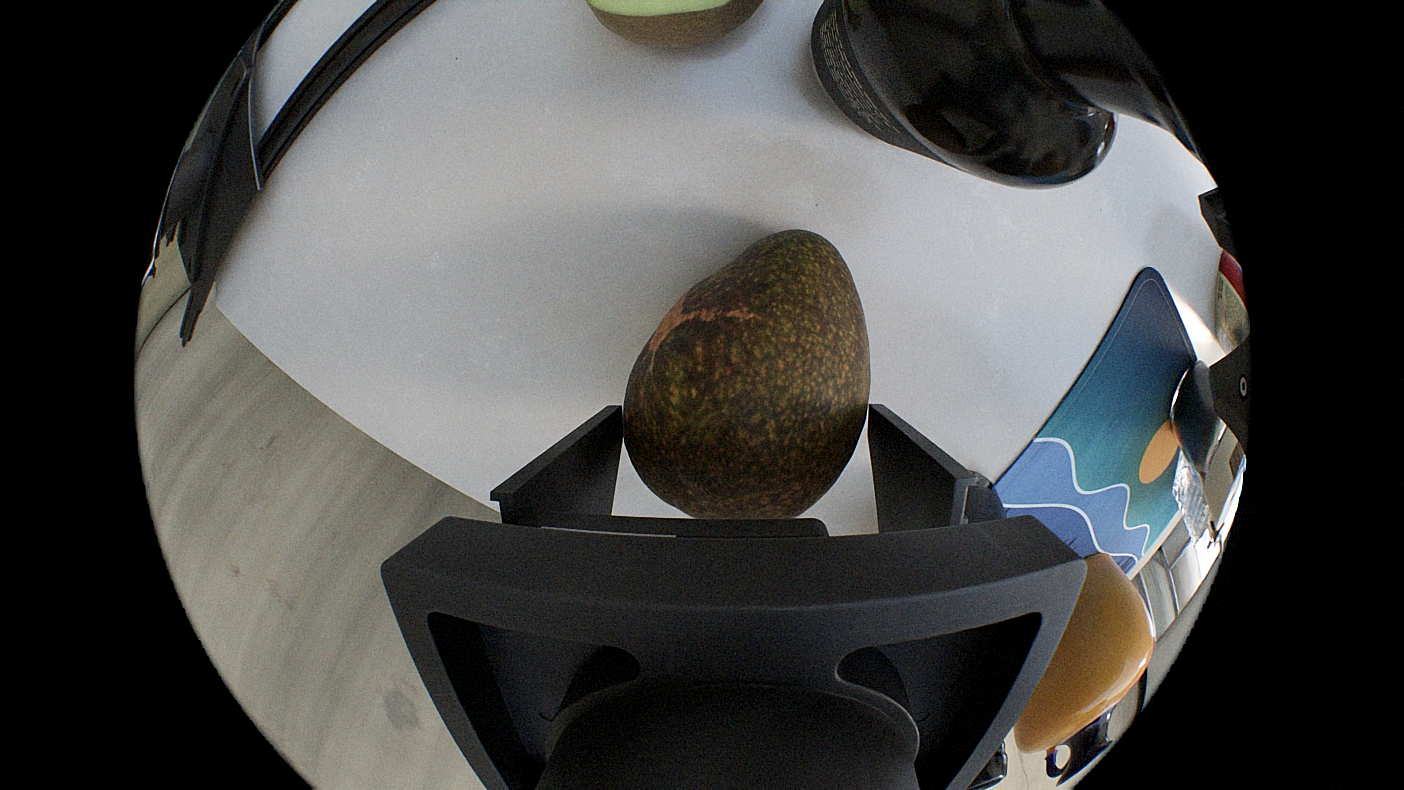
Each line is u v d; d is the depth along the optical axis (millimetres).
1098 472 206
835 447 131
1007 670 52
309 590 308
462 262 195
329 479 416
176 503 216
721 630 51
